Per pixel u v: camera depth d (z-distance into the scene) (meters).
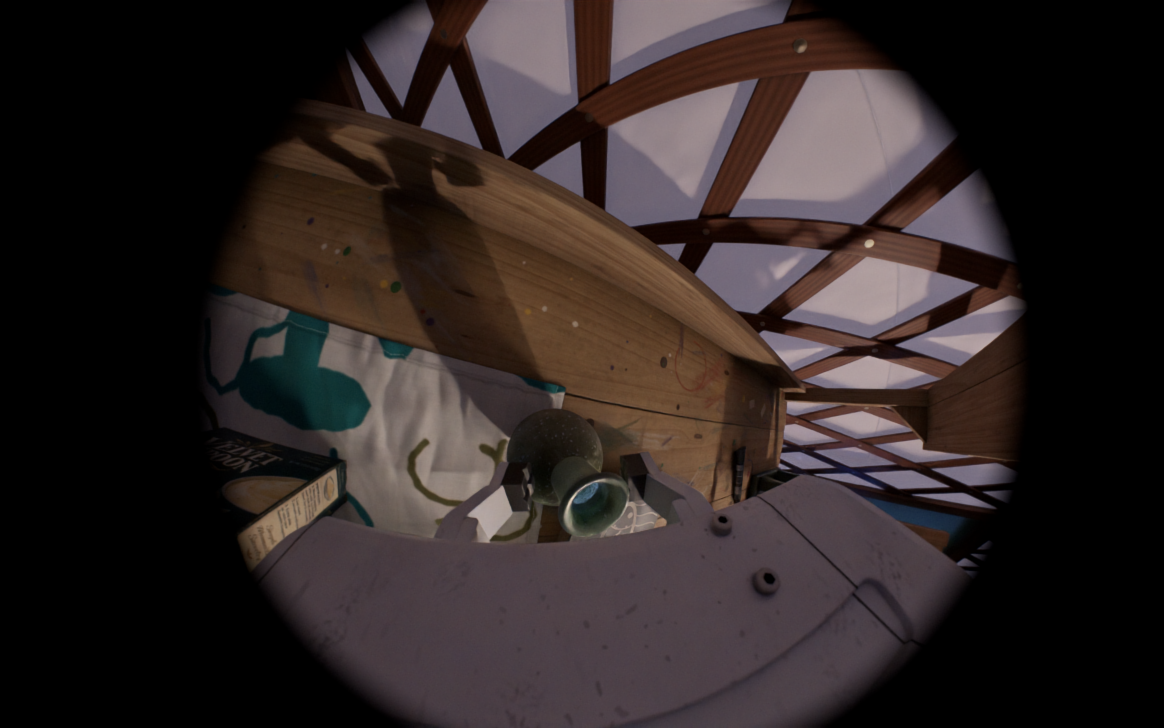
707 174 0.270
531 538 0.142
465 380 0.127
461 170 0.082
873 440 0.482
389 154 0.061
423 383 0.112
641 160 0.289
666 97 0.165
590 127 0.232
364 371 0.090
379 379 0.096
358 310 0.088
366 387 0.090
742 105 0.152
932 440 0.166
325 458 0.067
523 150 0.291
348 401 0.083
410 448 0.104
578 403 0.174
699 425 0.262
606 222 0.125
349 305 0.084
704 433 0.268
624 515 0.169
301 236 0.057
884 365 0.333
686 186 0.306
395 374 0.102
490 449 0.134
